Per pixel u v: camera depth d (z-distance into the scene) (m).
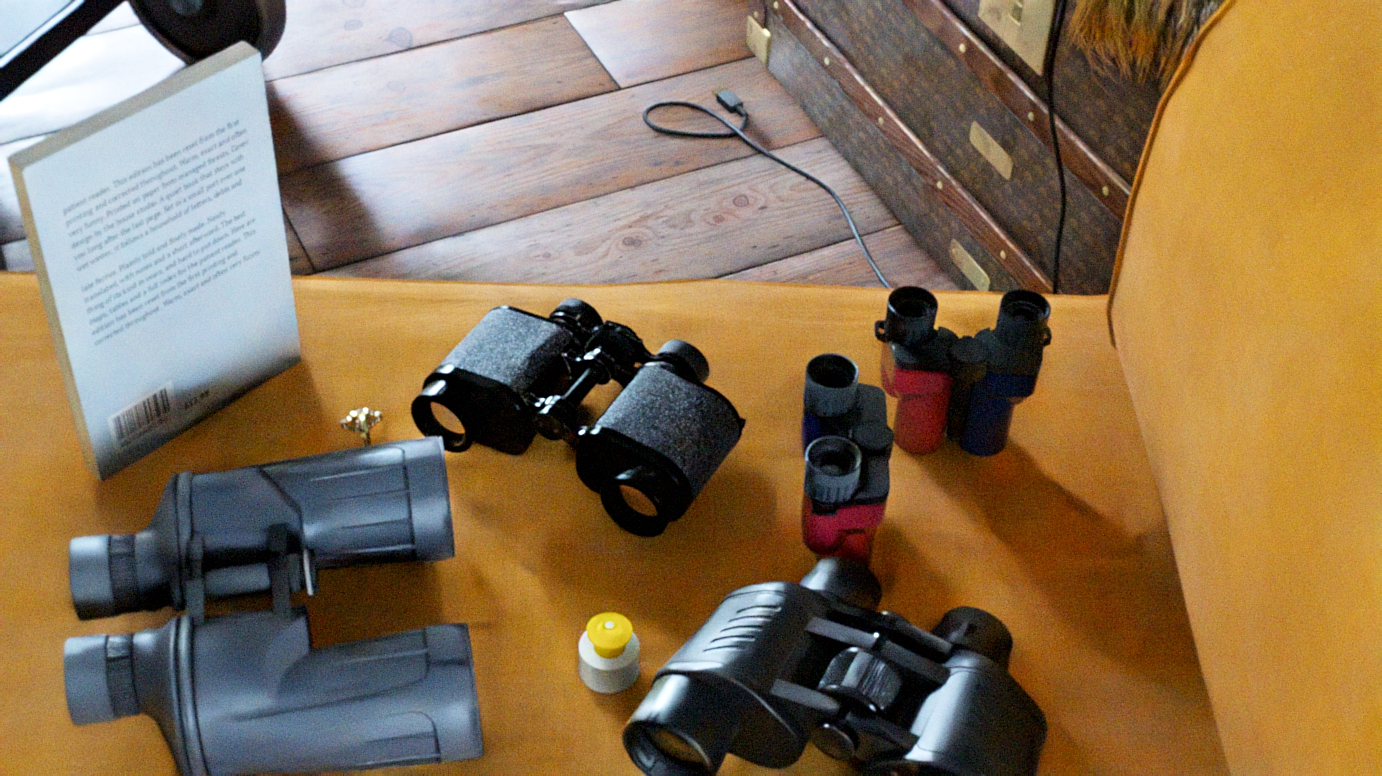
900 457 1.108
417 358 1.149
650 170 2.008
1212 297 0.932
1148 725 0.977
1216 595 0.910
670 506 1.030
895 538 1.061
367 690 0.898
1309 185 0.865
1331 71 0.885
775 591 0.957
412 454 1.001
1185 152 0.981
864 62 1.915
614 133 2.052
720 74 2.137
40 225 0.939
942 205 1.853
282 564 0.939
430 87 2.098
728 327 1.180
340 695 0.897
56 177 0.931
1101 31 1.485
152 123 0.960
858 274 1.902
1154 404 1.031
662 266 1.898
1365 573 0.754
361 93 2.085
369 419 1.102
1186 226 0.972
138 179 0.972
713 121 2.074
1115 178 1.564
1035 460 1.108
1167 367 1.004
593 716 0.969
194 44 2.081
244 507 0.966
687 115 2.080
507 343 1.089
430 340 1.162
